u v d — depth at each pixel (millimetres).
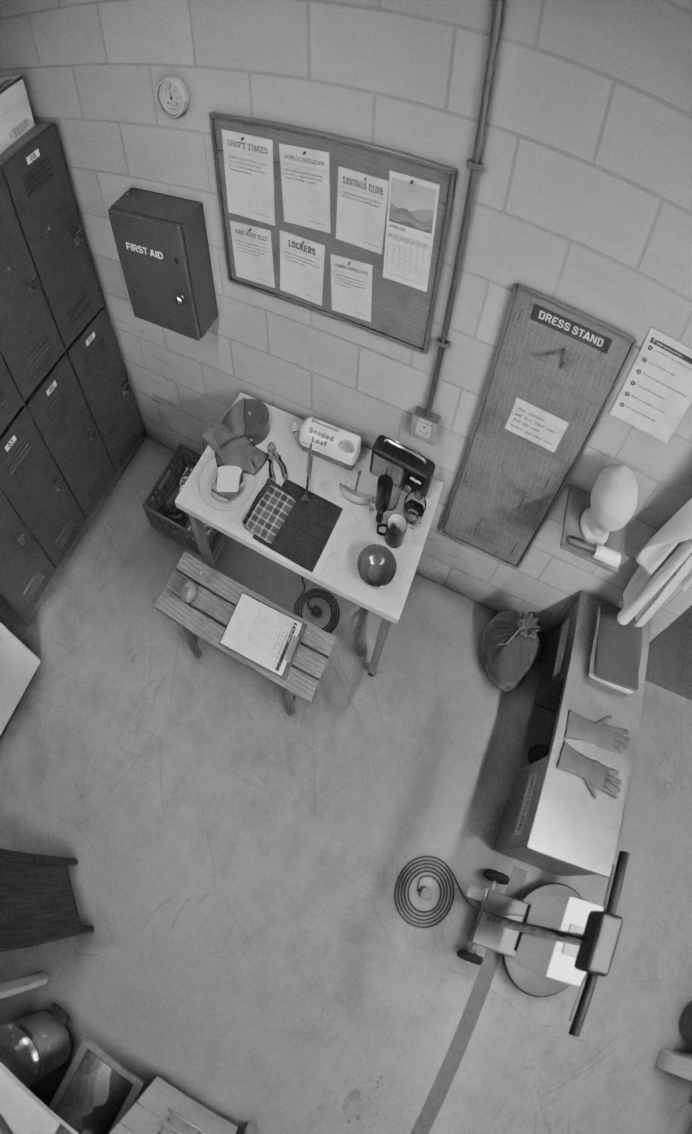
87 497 2730
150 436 3181
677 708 2220
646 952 1612
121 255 1907
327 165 1420
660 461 1486
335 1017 1646
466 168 1241
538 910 1413
